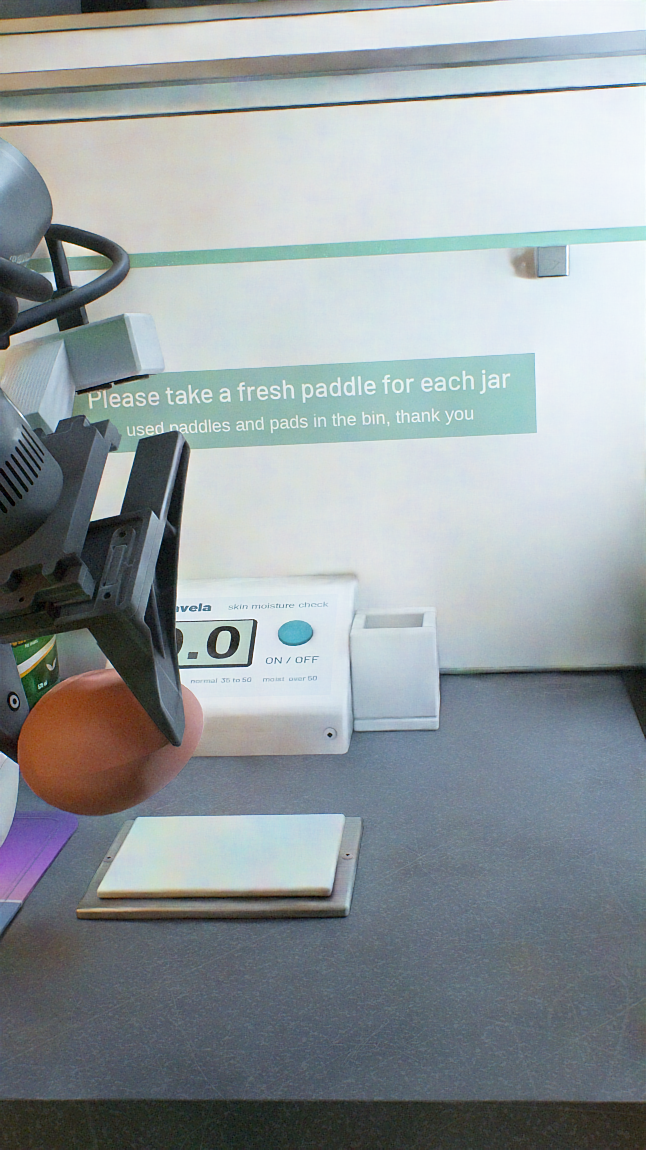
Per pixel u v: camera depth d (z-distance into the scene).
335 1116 0.505
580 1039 0.532
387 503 0.950
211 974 0.593
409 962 0.594
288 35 0.864
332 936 0.620
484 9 0.851
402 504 0.950
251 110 0.904
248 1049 0.538
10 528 0.544
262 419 0.944
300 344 0.931
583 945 0.601
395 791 0.775
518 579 0.954
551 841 0.702
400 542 0.956
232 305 0.930
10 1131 0.518
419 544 0.955
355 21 0.859
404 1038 0.539
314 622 0.884
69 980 0.595
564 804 0.745
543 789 0.766
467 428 0.934
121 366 0.605
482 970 0.585
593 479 0.935
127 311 0.936
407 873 0.676
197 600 0.909
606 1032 0.536
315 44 0.864
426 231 0.908
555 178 0.894
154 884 0.653
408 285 0.917
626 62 0.875
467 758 0.817
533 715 0.881
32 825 0.750
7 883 0.683
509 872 0.671
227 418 0.946
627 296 0.906
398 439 0.940
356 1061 0.526
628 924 0.616
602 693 0.915
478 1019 0.549
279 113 0.899
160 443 0.595
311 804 0.763
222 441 0.950
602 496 0.937
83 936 0.632
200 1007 0.569
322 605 0.895
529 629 0.962
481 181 0.898
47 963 0.610
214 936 0.625
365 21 0.858
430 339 0.923
